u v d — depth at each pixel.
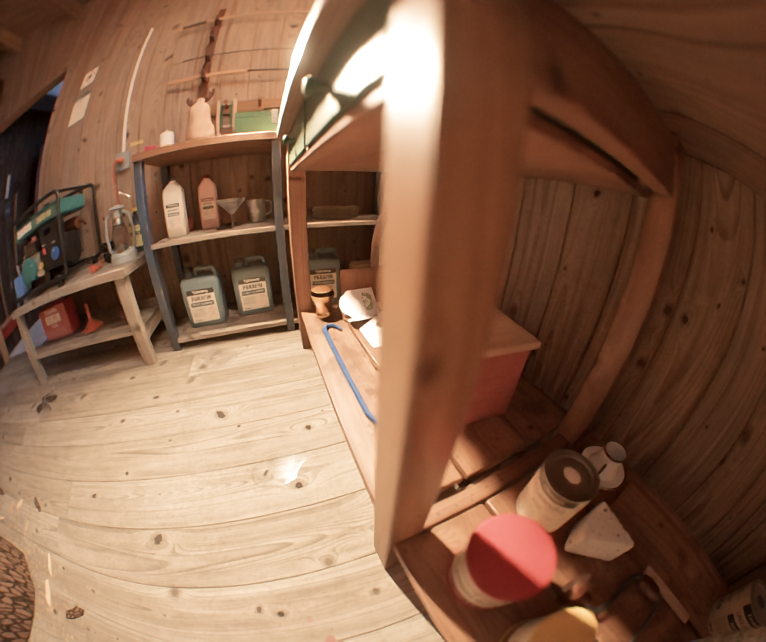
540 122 0.170
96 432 0.580
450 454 0.242
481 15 0.066
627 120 0.142
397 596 0.378
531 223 0.640
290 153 0.687
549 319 0.651
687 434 0.315
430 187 0.112
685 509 0.272
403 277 0.153
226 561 0.394
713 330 0.265
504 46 0.080
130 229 0.899
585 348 0.561
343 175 1.340
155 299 1.152
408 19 0.082
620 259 0.440
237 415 0.772
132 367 0.910
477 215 0.126
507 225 0.136
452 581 0.273
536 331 0.700
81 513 0.317
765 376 0.124
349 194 1.408
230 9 0.520
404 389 0.180
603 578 0.235
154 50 0.473
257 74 0.877
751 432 0.142
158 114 0.760
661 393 0.384
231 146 0.825
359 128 0.240
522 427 0.557
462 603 0.255
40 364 0.632
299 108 0.462
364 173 1.375
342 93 0.205
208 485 0.549
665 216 0.274
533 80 0.105
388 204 0.153
